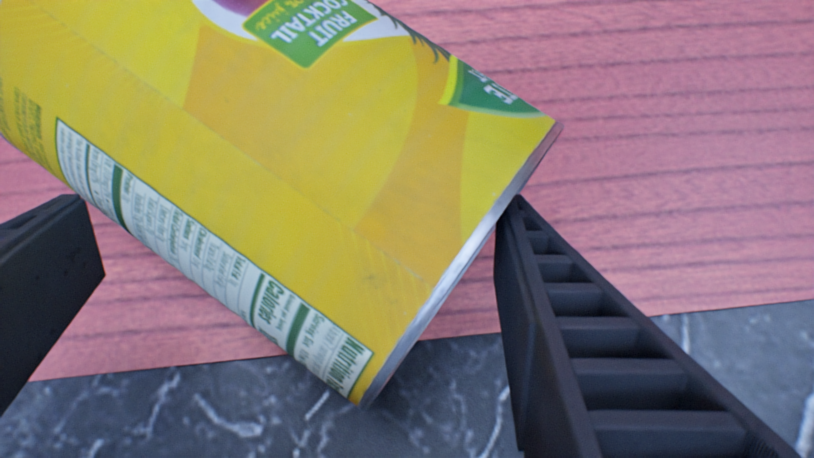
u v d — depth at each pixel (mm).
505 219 118
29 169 186
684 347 177
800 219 183
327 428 171
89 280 132
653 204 184
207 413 172
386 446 170
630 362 76
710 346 177
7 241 109
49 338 118
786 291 178
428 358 176
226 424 172
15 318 108
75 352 174
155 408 173
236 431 171
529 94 192
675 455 67
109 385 174
